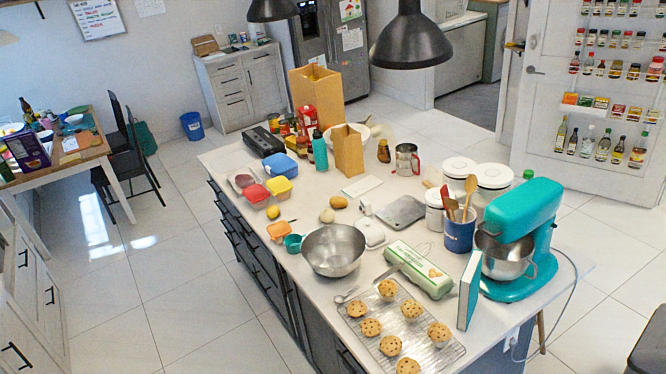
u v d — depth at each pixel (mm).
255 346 2538
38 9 3901
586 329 2381
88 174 4611
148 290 3033
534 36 3010
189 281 3063
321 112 2639
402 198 2030
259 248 2245
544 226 1479
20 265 2315
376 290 1599
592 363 2214
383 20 4963
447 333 1317
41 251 3391
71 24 4085
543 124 3298
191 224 3634
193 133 4931
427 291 1523
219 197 2778
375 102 5333
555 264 1562
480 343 1366
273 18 1941
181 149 4858
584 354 2260
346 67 5040
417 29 1211
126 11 4282
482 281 1530
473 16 4955
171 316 2808
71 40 4139
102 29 4227
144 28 4433
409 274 1587
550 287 1518
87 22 4137
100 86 4442
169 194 4078
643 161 2978
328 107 2671
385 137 2830
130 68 4522
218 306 2833
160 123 4934
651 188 3048
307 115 2505
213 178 2450
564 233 3029
